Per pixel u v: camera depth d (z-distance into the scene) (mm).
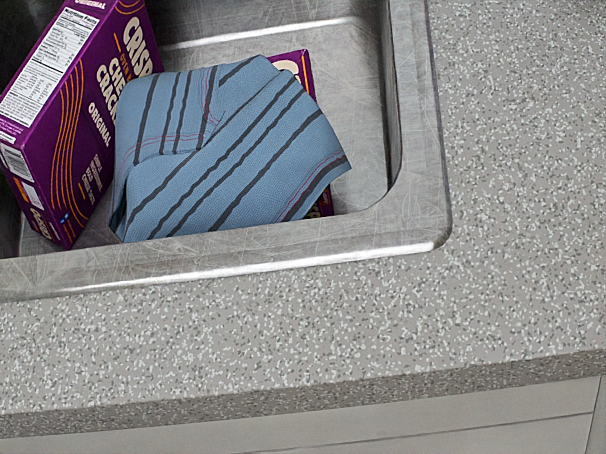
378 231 800
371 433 905
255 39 1166
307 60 1049
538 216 784
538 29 879
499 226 786
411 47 889
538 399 867
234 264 806
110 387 774
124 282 816
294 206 967
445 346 743
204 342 780
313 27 1160
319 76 1122
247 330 779
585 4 885
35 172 960
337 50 1136
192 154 994
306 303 782
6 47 1104
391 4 919
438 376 743
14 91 965
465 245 783
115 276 819
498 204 796
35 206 1015
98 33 988
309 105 1010
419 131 842
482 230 787
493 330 743
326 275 791
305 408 775
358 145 1065
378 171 1044
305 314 777
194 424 885
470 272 770
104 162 1066
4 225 1053
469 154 825
